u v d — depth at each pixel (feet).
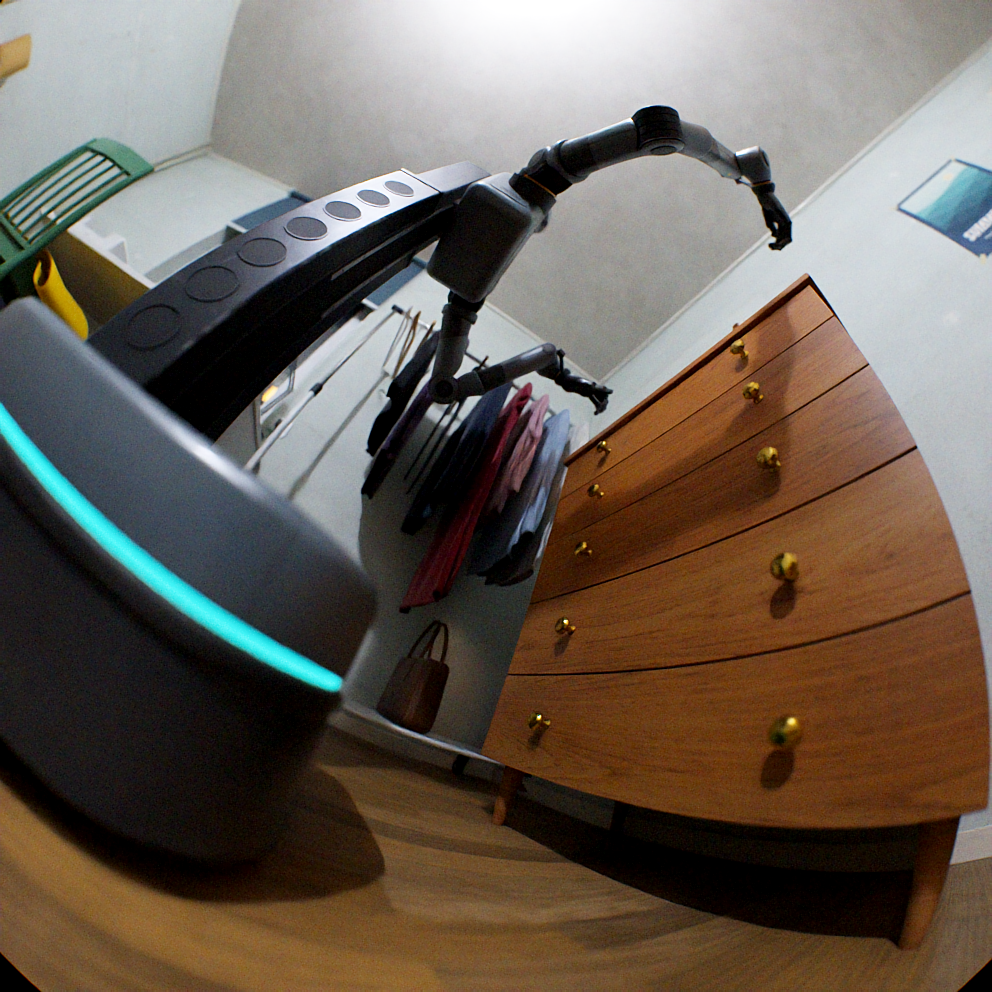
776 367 1.734
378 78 4.513
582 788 1.348
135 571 0.424
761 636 1.123
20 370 0.362
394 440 3.544
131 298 2.600
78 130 2.247
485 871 0.994
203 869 0.359
